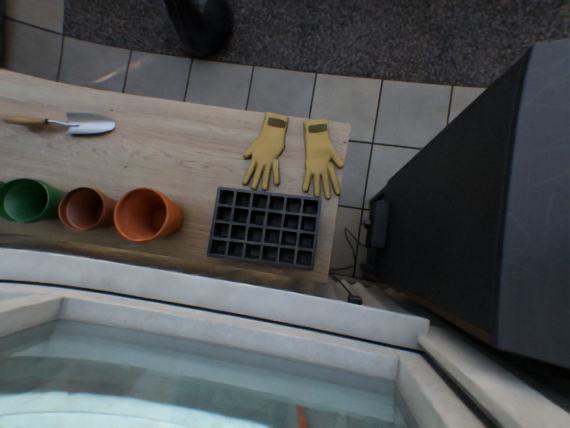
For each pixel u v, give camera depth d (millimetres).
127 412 599
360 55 1832
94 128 1030
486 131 508
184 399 592
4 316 500
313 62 1852
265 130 970
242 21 1922
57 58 1986
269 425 574
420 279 706
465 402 424
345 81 1821
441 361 478
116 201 970
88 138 1032
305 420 556
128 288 651
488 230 454
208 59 1912
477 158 523
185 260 1353
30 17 2019
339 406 521
